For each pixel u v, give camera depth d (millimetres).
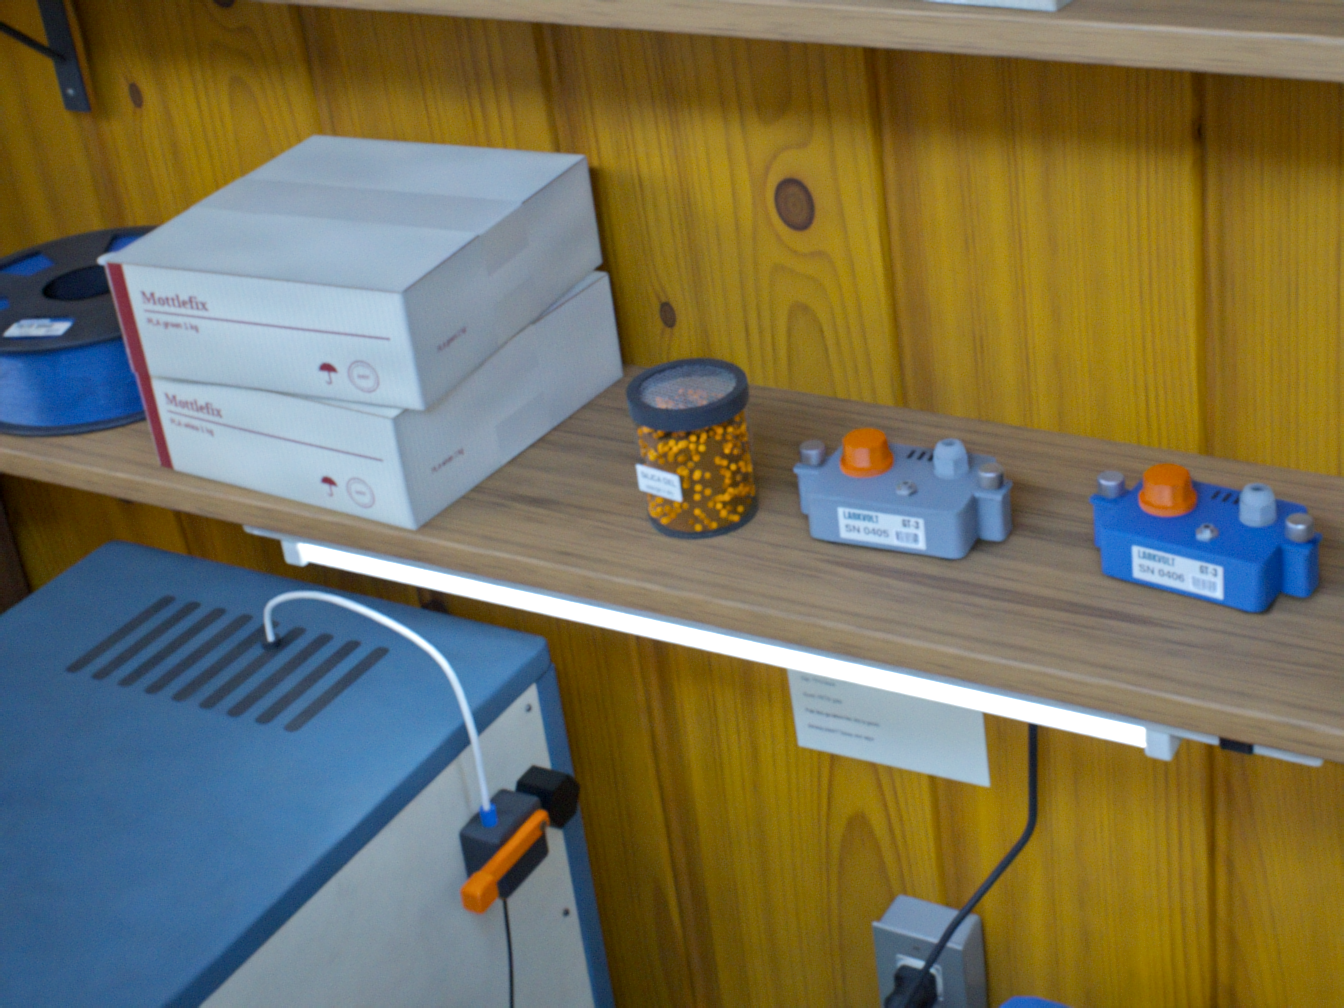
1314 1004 1415
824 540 1200
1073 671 1066
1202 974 1449
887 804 1518
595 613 1234
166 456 1343
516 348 1305
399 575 1298
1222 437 1264
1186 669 1059
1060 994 1519
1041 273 1271
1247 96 1164
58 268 1492
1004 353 1307
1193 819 1395
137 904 1232
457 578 1278
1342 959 1388
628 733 1611
